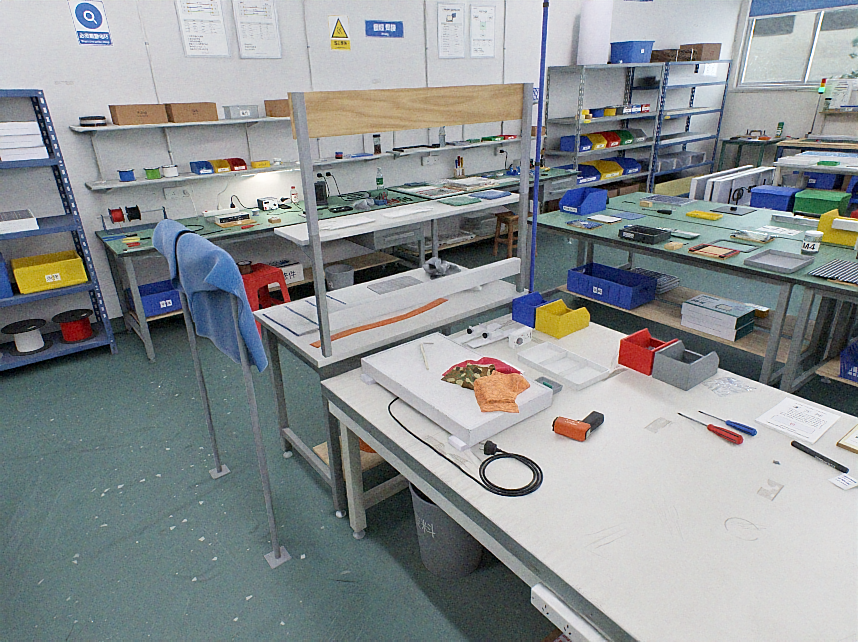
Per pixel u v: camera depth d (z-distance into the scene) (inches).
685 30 297.74
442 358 80.77
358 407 74.57
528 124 94.24
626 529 53.63
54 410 130.59
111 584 84.96
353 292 108.38
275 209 181.12
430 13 203.30
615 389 77.13
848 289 102.67
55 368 149.90
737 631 44.02
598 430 68.40
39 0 138.69
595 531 53.46
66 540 93.45
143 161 161.27
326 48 183.82
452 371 76.65
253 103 174.84
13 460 113.81
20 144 133.45
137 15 150.93
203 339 164.09
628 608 45.89
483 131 234.24
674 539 52.42
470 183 209.54
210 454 113.17
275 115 170.90
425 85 210.64
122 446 116.73
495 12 220.08
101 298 150.65
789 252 119.97
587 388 77.55
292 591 82.44
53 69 143.75
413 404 72.53
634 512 55.65
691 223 149.73
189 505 99.80
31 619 80.23
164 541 92.29
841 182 300.12
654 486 59.04
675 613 45.44
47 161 135.45
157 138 161.73
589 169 265.81
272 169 173.78
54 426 124.49
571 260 224.30
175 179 157.99
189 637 76.46
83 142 151.63
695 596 46.85
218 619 78.74
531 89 92.35
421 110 82.02
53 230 140.06
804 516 54.91
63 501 102.10
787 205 221.69
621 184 286.29
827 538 52.40
